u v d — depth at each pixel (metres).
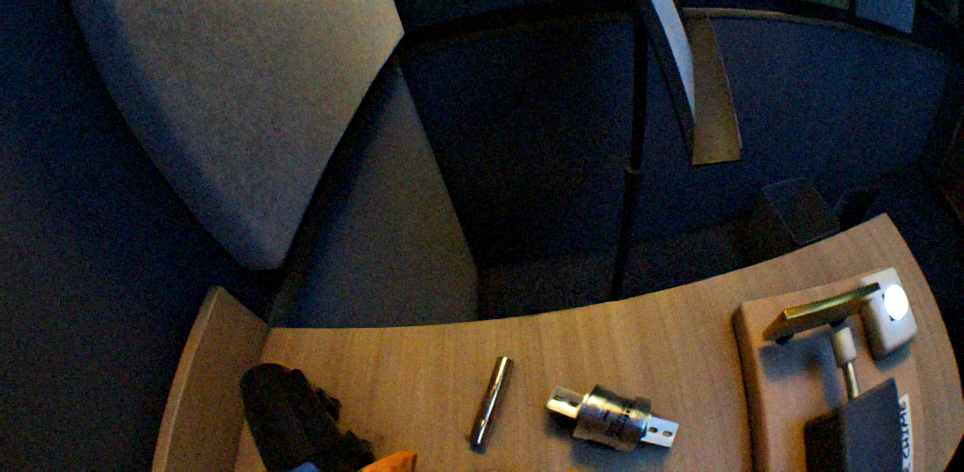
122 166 0.142
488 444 0.146
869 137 0.781
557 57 0.755
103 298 0.113
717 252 1.083
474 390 0.171
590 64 0.763
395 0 0.671
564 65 0.769
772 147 0.891
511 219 1.141
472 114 0.870
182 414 0.124
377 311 0.467
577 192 1.055
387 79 0.659
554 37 0.720
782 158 0.920
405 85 0.784
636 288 1.094
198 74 0.161
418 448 0.150
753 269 0.170
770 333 0.112
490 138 0.921
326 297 0.353
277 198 0.237
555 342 0.181
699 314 0.165
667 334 0.164
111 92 0.116
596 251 1.254
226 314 0.190
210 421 0.142
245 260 0.221
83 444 0.056
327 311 0.348
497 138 0.921
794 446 0.076
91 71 0.109
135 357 0.124
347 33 0.391
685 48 0.327
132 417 0.102
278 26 0.248
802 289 0.145
